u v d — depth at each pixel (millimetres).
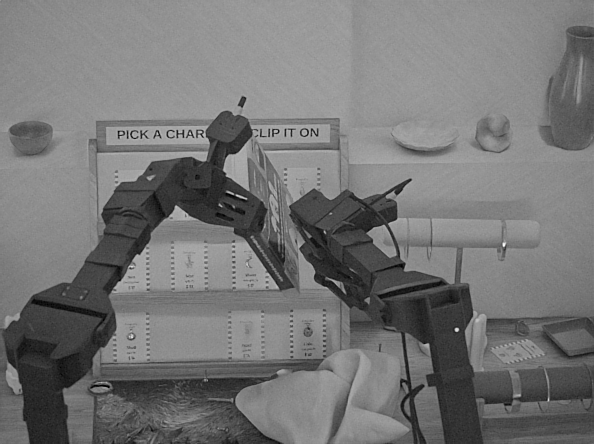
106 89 2464
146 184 1999
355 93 2649
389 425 2291
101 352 2520
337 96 2497
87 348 1777
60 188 2532
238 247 2515
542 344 2621
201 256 2512
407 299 1942
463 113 2679
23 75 2593
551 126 2617
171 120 2486
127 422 2388
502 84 2660
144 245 1952
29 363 1773
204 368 2516
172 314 2522
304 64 2469
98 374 2505
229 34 2439
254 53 2455
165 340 2526
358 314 2674
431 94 2659
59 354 1755
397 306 1954
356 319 2678
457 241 2505
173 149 2503
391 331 2648
